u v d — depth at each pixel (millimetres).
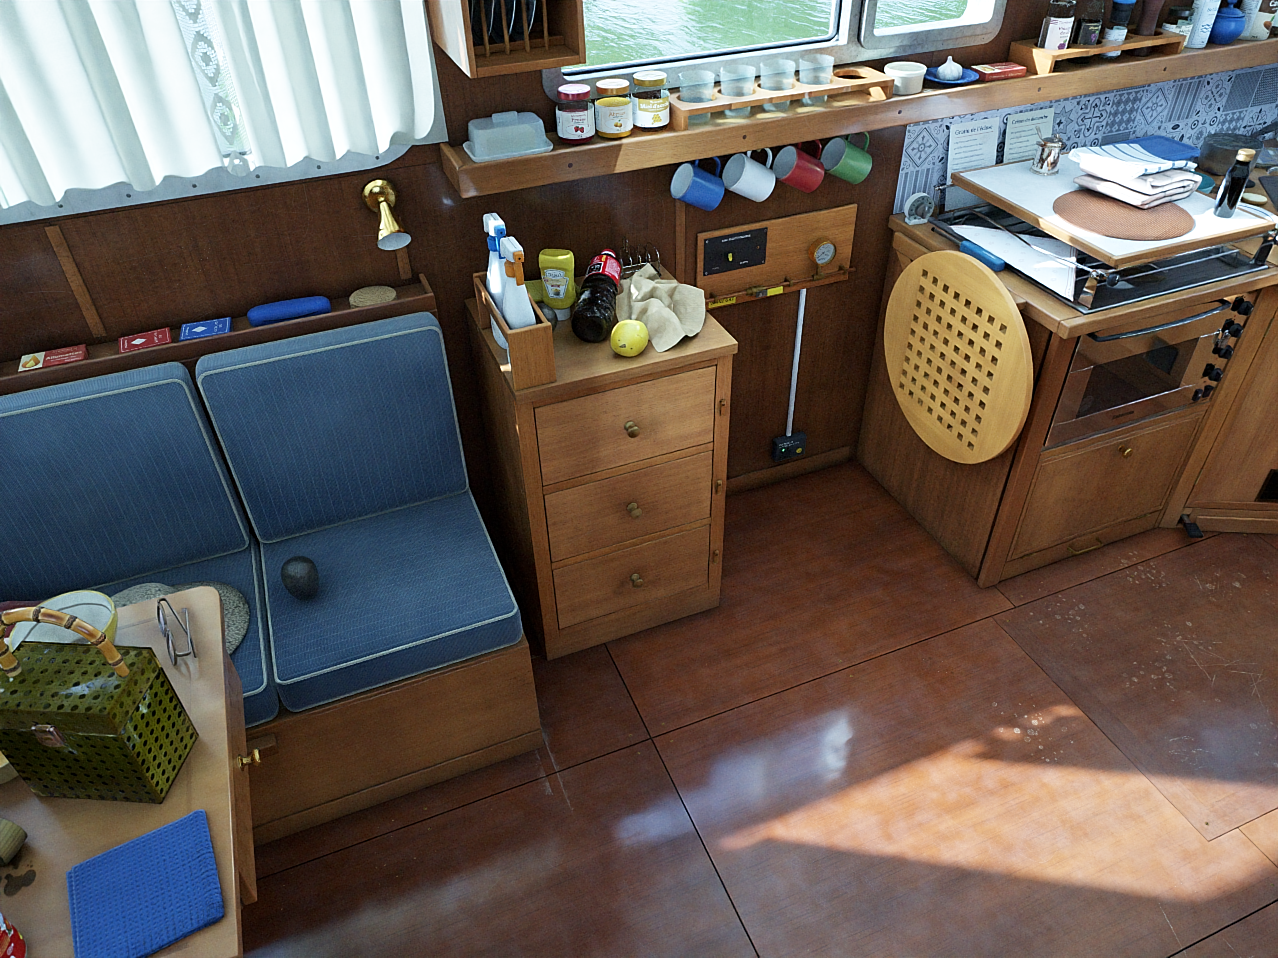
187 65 1543
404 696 1763
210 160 1646
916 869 1777
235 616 1745
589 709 2095
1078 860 1784
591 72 1850
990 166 2265
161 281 1739
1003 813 1867
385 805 1913
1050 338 1939
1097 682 2123
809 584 2395
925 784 1923
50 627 1311
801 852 1810
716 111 1941
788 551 2496
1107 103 2373
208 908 1008
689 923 1705
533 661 2211
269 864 1816
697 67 1892
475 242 1934
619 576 2125
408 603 1773
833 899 1735
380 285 1910
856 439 2766
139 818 1111
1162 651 2191
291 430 1775
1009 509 2197
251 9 1503
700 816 1877
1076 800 1886
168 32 1502
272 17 1546
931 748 1992
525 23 1504
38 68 1457
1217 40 2271
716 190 1978
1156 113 2459
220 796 1133
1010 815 1863
